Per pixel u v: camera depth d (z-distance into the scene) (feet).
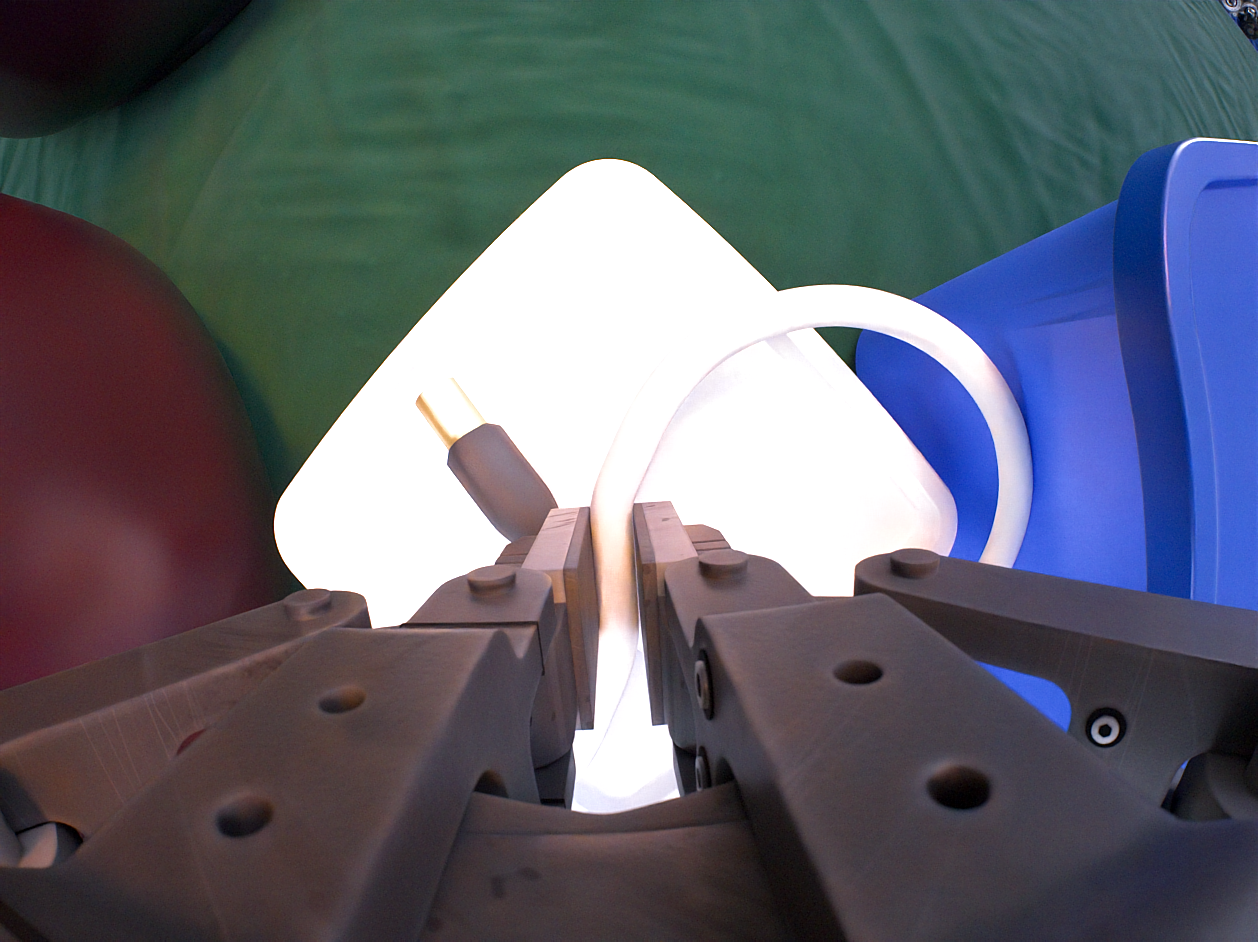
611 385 0.365
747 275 0.334
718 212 0.559
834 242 0.563
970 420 0.343
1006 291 0.275
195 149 0.535
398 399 0.358
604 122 0.546
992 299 0.291
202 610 0.329
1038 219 0.556
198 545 0.337
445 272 0.563
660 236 0.354
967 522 0.389
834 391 0.347
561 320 0.361
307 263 0.559
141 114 0.521
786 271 0.566
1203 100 0.516
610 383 0.365
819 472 0.373
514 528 0.332
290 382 0.574
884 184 0.555
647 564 0.200
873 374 0.495
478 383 0.365
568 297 0.360
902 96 0.541
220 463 0.387
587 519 0.282
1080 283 0.204
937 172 0.552
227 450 0.402
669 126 0.547
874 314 0.265
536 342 0.362
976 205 0.556
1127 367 0.167
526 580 0.179
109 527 0.249
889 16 0.526
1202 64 0.503
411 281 0.564
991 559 0.300
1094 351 0.200
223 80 0.523
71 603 0.205
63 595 0.200
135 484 0.281
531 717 0.165
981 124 0.543
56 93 0.327
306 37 0.521
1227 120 0.517
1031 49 0.524
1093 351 0.201
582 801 0.379
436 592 0.171
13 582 0.165
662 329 0.362
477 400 0.366
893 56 0.534
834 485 0.374
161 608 0.285
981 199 0.555
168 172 0.537
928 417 0.408
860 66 0.536
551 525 0.268
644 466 0.285
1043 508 0.280
